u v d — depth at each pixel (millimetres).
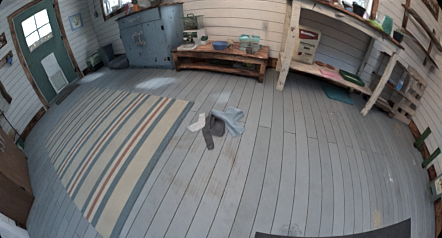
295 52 1058
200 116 942
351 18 489
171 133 853
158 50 1346
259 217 503
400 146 581
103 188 556
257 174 657
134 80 1433
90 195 506
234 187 616
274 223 474
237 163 708
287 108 1006
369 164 577
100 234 365
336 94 1123
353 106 1031
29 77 674
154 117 962
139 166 683
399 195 300
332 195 512
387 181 432
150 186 609
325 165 646
